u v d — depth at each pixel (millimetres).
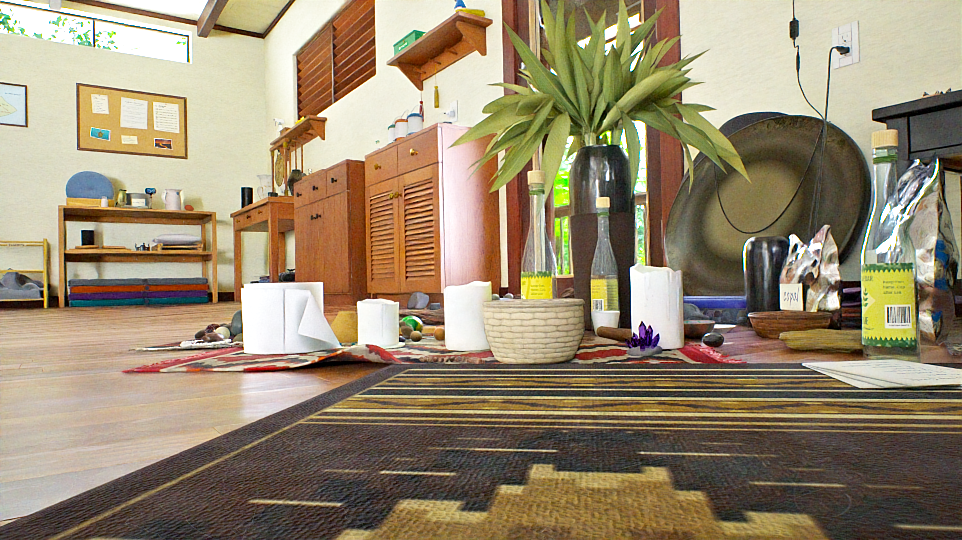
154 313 3118
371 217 3539
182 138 6054
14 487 342
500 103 1278
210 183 6197
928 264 932
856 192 1570
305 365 861
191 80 6123
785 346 960
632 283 952
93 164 5649
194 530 249
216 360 913
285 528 249
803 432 383
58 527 255
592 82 1351
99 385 717
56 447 430
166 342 1306
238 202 6340
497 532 240
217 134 6245
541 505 268
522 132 1324
